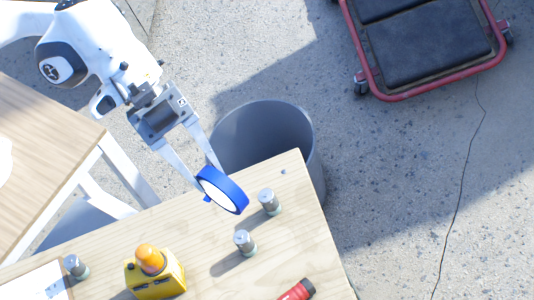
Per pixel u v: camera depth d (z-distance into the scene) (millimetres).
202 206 2218
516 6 3243
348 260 2960
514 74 3120
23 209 2422
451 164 3025
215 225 2185
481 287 2810
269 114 3016
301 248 2101
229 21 3538
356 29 3371
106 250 2229
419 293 2851
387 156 3098
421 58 3105
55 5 1793
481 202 2937
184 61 3504
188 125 1723
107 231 2253
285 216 2149
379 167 3087
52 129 2521
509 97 3085
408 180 3038
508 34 3144
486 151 3015
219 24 3544
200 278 2130
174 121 1702
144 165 3330
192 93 3424
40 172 2464
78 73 1666
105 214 2962
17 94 2611
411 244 2931
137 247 2030
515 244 2846
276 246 2119
